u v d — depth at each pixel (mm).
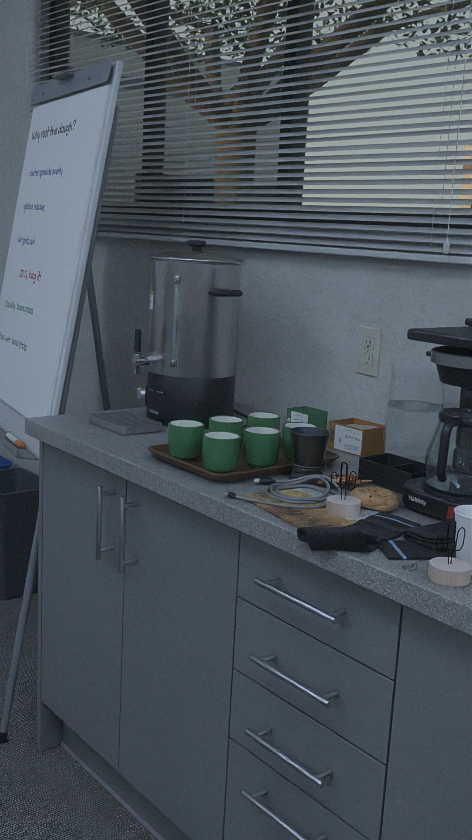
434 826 1359
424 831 1376
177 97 2658
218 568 1728
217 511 1647
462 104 1867
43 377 2413
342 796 1512
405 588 1309
